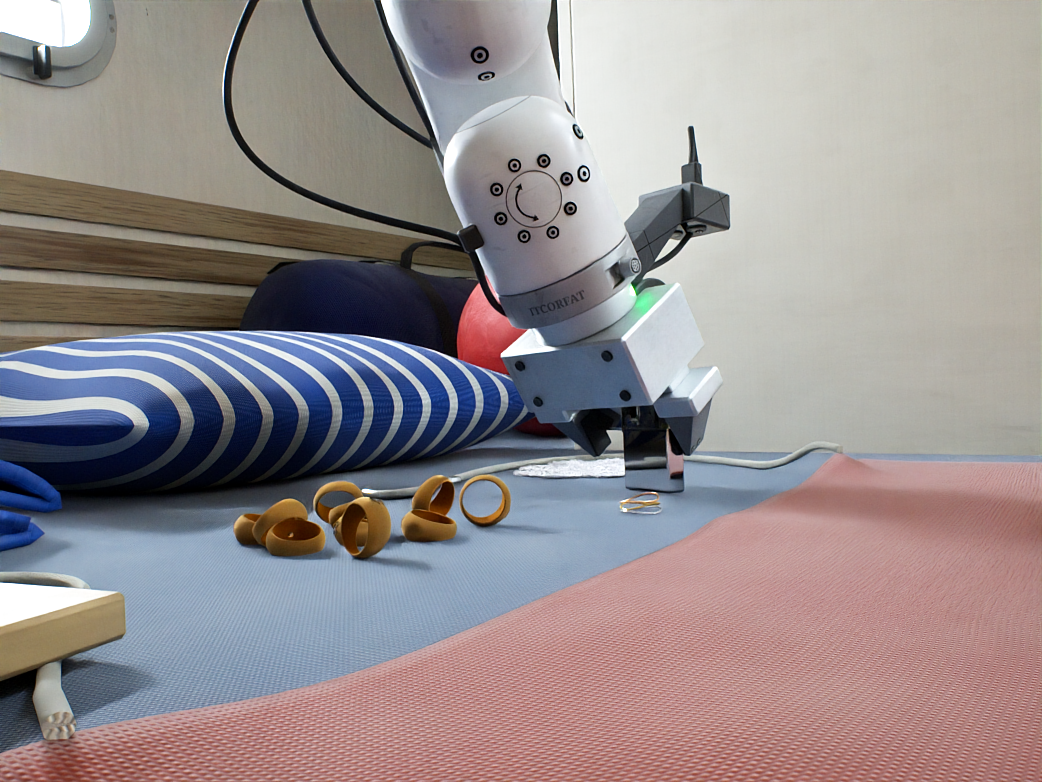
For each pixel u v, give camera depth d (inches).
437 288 48.07
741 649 8.22
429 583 11.68
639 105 31.62
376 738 6.40
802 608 9.57
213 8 49.29
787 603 9.80
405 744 6.28
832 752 5.71
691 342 19.08
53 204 41.42
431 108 19.59
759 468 23.64
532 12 16.06
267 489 23.48
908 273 26.83
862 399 27.71
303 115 54.51
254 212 50.94
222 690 7.81
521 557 13.15
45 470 21.95
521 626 9.24
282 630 9.68
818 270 28.32
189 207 47.42
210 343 24.78
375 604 10.67
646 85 31.45
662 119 31.15
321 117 55.72
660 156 31.24
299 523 14.67
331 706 7.00
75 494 24.10
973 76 25.67
